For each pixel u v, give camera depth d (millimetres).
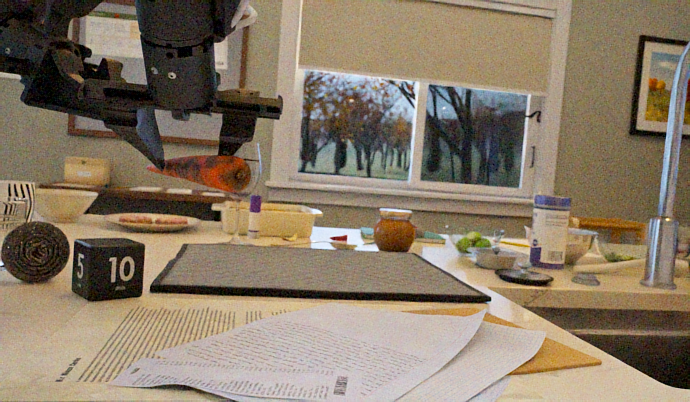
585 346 628
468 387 471
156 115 2925
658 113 3476
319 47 3061
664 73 3465
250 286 750
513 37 3271
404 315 677
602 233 3473
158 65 449
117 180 2922
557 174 3388
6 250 697
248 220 1299
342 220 3159
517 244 1495
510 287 938
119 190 2569
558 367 541
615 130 3442
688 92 3505
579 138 3400
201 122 2969
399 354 537
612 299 975
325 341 557
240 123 508
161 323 591
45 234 723
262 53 3016
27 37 559
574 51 3355
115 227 1265
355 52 3099
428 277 923
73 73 541
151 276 807
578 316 969
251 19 508
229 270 865
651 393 499
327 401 420
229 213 1291
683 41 3459
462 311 729
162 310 639
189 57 446
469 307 769
